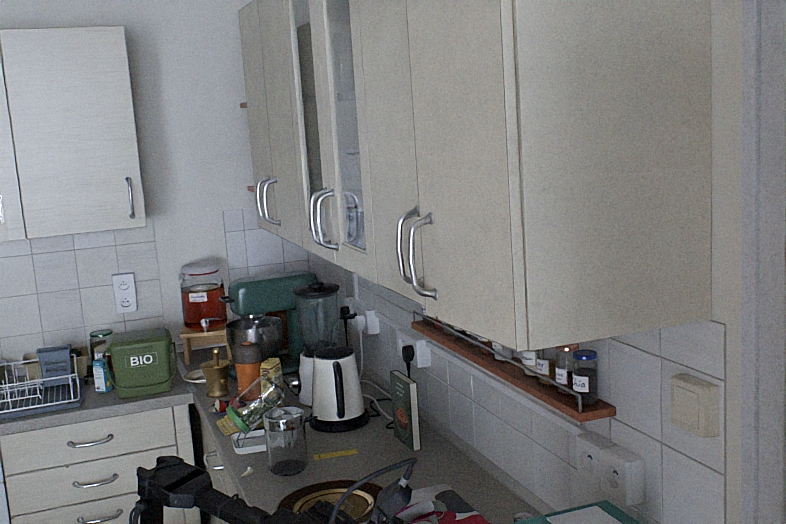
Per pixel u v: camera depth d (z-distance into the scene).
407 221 1.591
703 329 1.366
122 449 2.948
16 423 2.801
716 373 1.349
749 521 1.292
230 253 3.561
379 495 1.292
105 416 2.894
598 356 1.659
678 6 1.255
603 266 1.271
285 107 2.356
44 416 2.835
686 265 1.322
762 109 1.182
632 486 1.553
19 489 2.851
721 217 1.309
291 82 2.264
